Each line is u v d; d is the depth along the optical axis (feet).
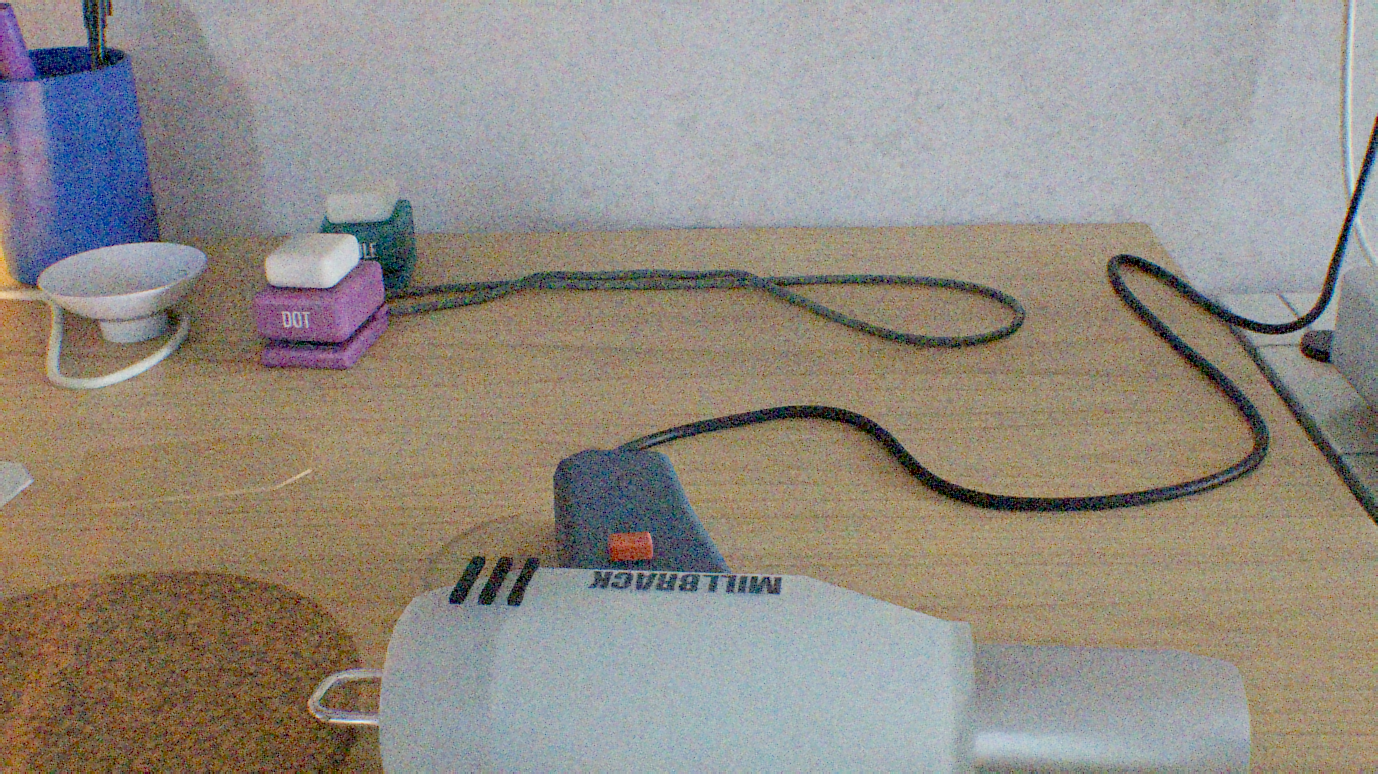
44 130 2.430
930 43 2.644
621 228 2.807
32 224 2.494
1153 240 2.586
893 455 1.885
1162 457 1.857
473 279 2.518
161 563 1.701
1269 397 2.003
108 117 2.481
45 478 1.902
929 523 1.727
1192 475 1.812
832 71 2.672
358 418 2.035
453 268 2.571
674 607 1.176
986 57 2.649
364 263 2.267
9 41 2.373
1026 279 2.434
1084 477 1.816
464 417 2.027
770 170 2.749
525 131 2.741
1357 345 2.194
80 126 2.450
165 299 2.254
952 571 1.631
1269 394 2.011
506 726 1.140
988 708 1.152
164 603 1.573
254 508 1.812
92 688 1.439
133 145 2.544
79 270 2.367
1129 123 2.684
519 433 1.976
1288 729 1.367
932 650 1.163
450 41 2.681
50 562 1.711
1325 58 2.623
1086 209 2.752
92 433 2.018
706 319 2.321
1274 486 1.781
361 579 1.655
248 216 2.832
